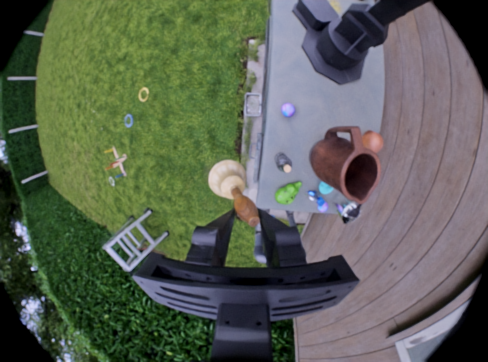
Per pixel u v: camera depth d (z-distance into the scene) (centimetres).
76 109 112.1
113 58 82.8
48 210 172.3
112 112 108.9
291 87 29.2
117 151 130.9
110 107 105.7
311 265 6.7
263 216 13.3
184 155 120.3
